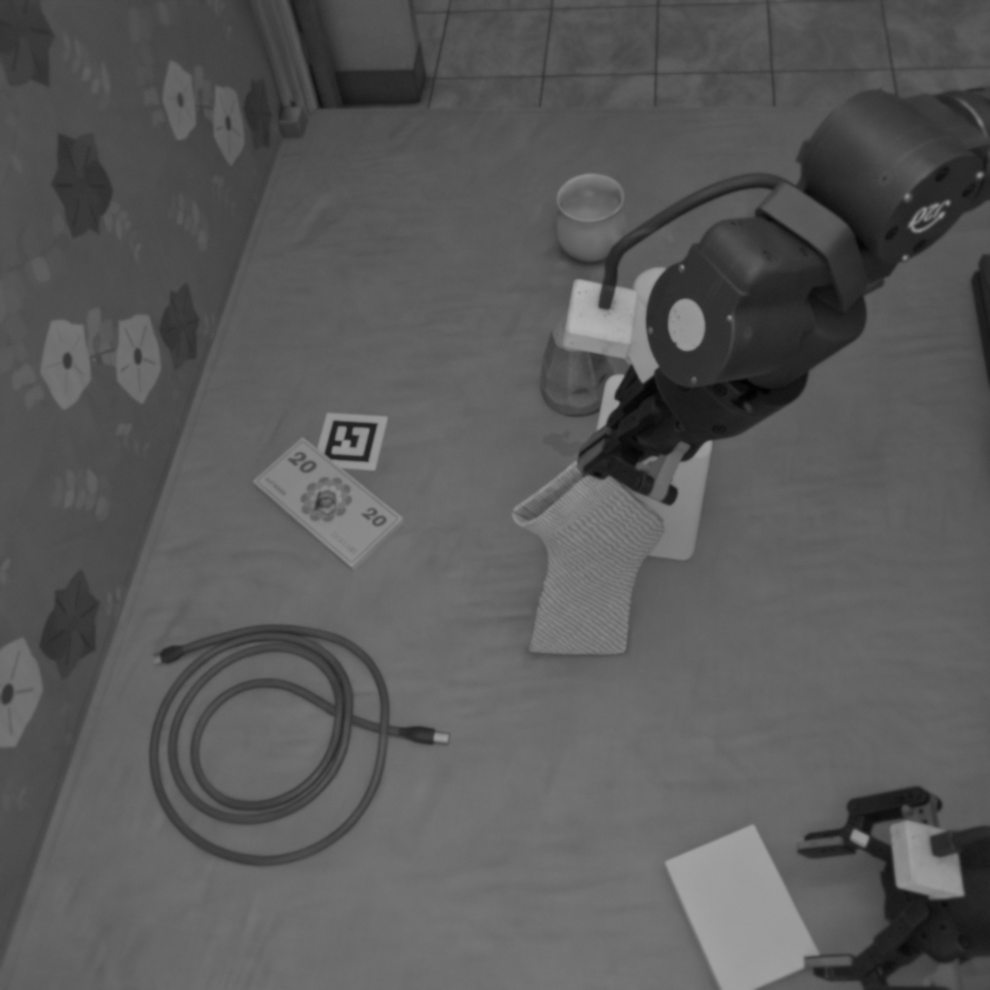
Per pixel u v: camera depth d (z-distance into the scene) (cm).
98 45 86.1
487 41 279.9
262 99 122.7
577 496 68.5
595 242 108.2
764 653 86.8
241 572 96.3
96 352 88.5
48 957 79.5
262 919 79.4
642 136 123.3
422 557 95.2
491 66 273.7
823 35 266.6
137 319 95.3
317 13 247.4
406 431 103.2
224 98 111.8
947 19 265.0
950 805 78.8
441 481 99.5
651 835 79.8
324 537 96.1
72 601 86.8
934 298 105.5
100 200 87.8
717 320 44.3
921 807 68.0
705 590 90.5
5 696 78.1
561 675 87.6
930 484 93.9
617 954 75.6
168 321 101.6
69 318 84.0
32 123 77.5
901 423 97.8
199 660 91.0
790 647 86.9
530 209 118.5
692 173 119.0
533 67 271.7
